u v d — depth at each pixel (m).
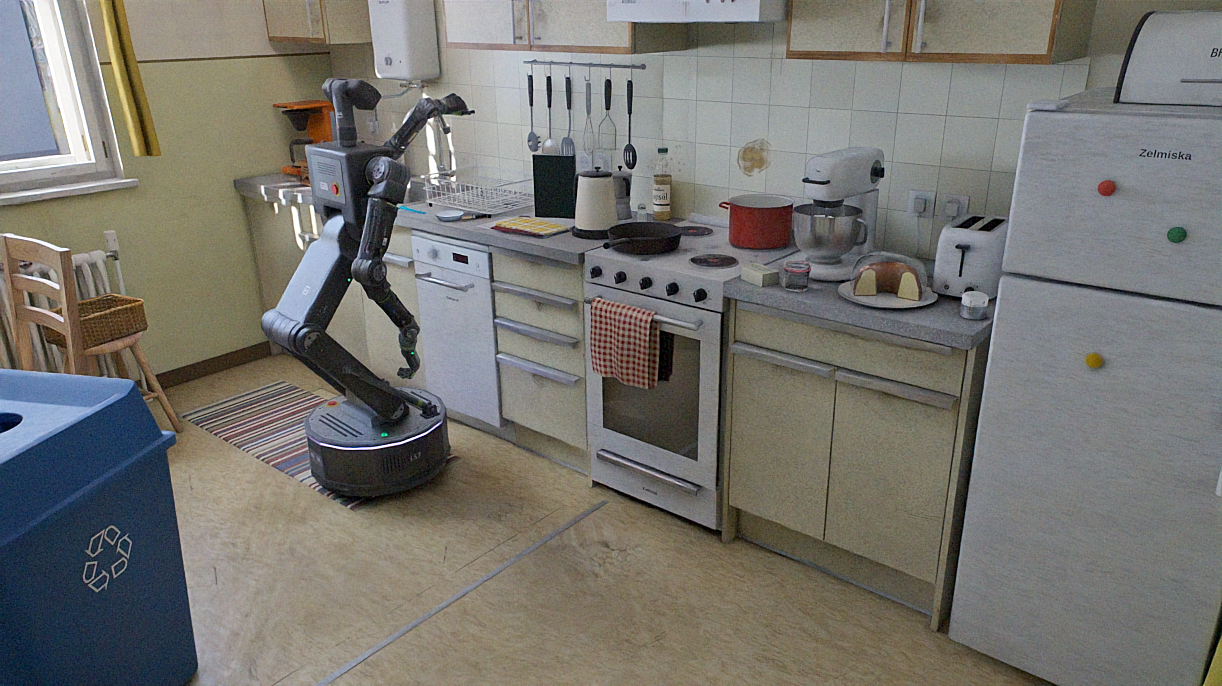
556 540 2.996
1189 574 2.013
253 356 4.550
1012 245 2.046
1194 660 2.061
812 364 2.519
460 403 3.673
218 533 3.073
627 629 2.569
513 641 2.528
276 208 4.175
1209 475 1.929
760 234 2.910
